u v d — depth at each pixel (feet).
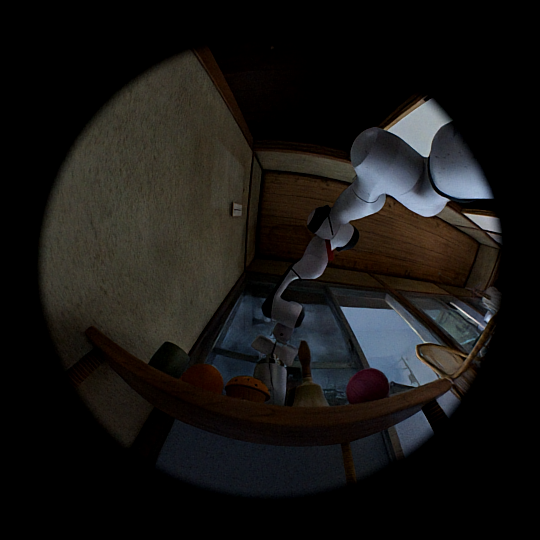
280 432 0.331
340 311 3.204
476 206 3.461
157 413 0.830
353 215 1.239
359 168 0.657
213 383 0.527
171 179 1.065
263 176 5.288
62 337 0.258
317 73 2.973
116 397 0.498
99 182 0.430
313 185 5.259
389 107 2.982
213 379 0.543
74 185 0.283
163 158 0.875
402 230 5.311
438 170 0.283
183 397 0.304
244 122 2.208
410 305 3.350
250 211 4.493
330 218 1.480
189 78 0.613
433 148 0.258
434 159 0.277
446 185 0.288
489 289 2.759
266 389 0.569
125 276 0.772
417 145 1.318
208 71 0.715
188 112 0.879
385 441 0.671
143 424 0.633
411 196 0.577
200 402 0.304
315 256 1.726
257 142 3.130
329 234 1.551
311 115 4.048
